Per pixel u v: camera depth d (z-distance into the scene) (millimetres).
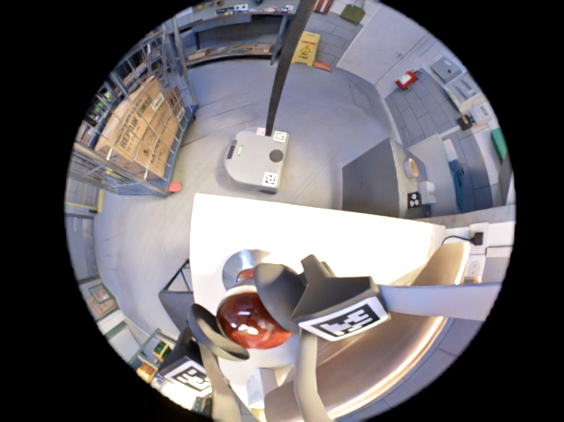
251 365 99
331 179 978
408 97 827
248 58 1002
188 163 787
